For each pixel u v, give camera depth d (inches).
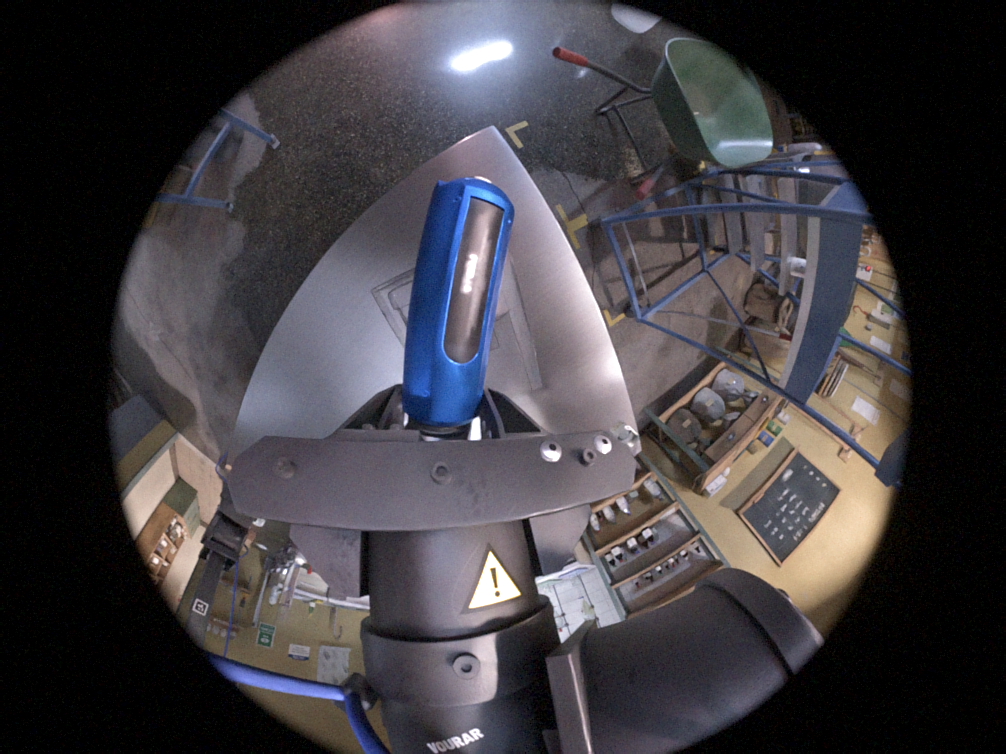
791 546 22.82
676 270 44.74
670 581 41.00
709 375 60.17
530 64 14.54
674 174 30.08
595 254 39.70
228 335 26.66
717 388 60.60
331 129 15.24
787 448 38.37
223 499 8.67
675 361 62.53
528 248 9.00
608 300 46.14
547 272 9.80
